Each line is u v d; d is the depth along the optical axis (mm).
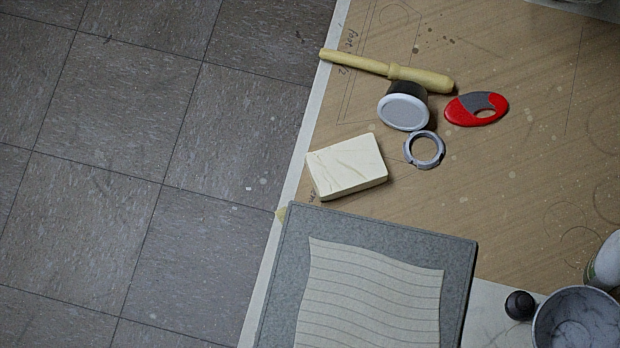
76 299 2225
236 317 2213
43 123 2349
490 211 1490
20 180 2307
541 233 1480
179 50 2403
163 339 2198
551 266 1465
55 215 2282
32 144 2333
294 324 1429
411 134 1514
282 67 2389
